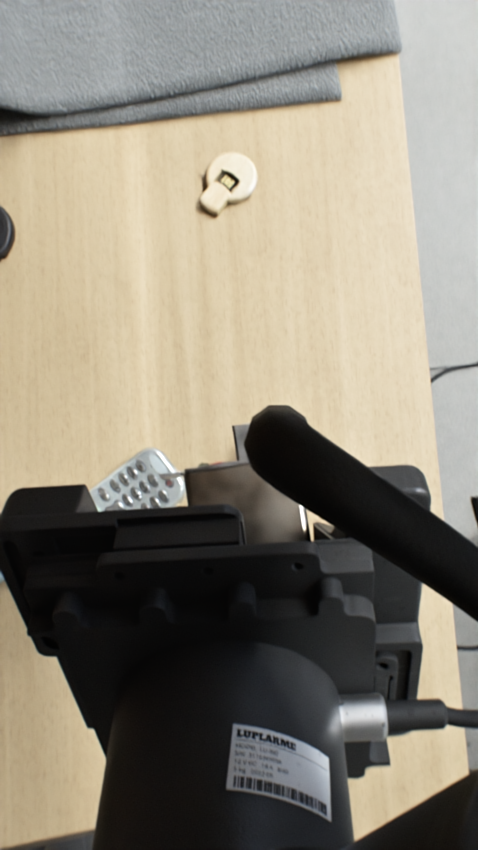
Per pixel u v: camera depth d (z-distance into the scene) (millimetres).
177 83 559
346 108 566
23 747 512
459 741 507
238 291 549
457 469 1307
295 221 555
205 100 563
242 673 155
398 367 540
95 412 540
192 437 536
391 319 545
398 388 538
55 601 161
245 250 553
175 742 144
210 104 563
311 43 560
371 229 553
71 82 559
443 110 1390
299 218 555
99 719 183
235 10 566
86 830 503
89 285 552
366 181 558
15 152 566
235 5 567
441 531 65
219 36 563
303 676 161
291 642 162
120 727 158
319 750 150
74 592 159
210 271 552
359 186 558
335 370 541
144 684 160
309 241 553
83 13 568
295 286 549
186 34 564
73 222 558
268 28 563
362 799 503
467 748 1248
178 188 560
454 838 70
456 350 1333
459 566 66
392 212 555
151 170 562
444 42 1407
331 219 555
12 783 509
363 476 60
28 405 541
